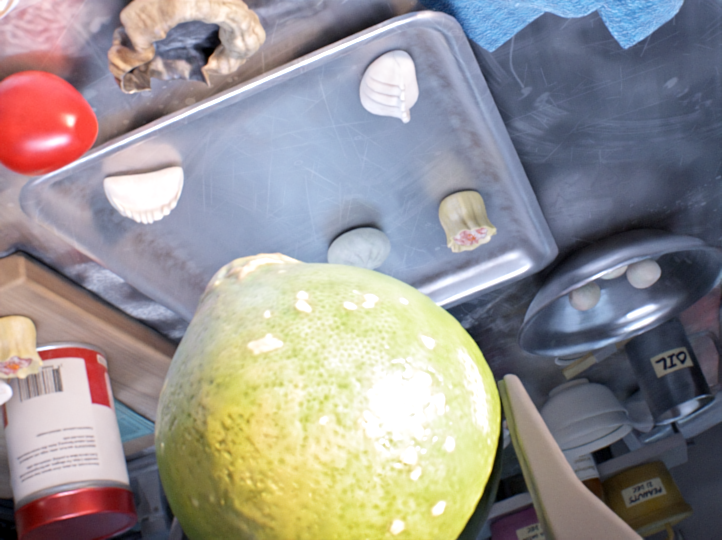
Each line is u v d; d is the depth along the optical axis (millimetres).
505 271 880
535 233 824
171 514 1107
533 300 932
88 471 675
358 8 558
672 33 676
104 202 633
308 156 663
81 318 702
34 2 476
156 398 863
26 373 675
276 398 141
